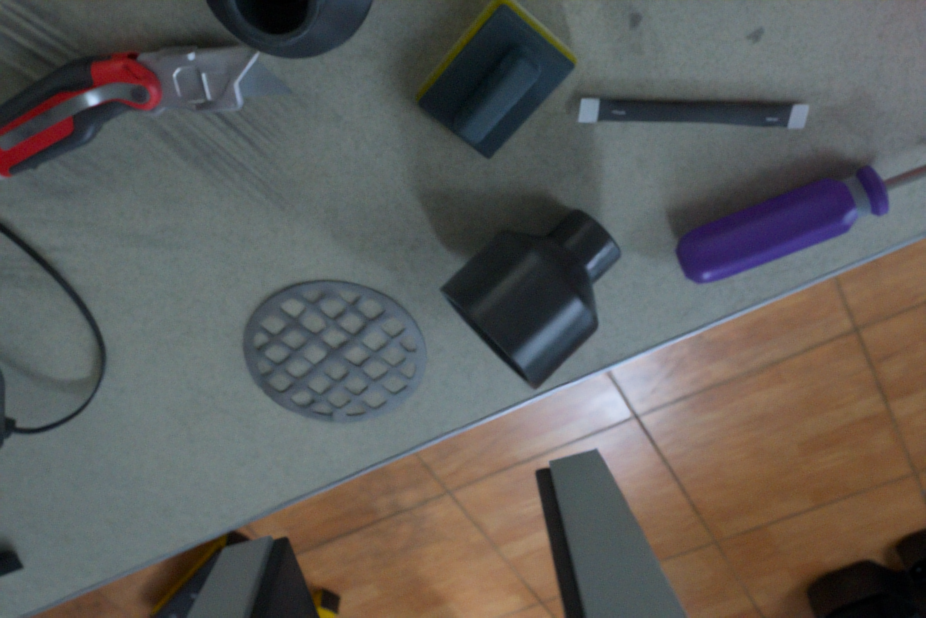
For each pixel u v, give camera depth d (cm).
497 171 46.3
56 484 59.6
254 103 44.1
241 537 182.3
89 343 52.7
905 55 42.9
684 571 190.5
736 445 169.0
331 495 176.5
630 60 42.9
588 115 43.9
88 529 62.2
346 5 36.1
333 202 47.3
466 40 41.2
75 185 46.7
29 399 55.2
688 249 46.7
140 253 49.1
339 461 58.6
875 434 167.4
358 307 51.2
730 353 156.0
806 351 155.8
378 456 58.3
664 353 156.0
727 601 196.4
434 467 172.2
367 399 55.4
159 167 46.1
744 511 179.6
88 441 57.3
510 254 43.6
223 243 48.8
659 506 178.8
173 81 42.0
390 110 44.3
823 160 46.1
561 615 199.2
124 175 46.4
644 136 45.2
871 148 45.7
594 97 44.0
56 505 60.8
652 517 180.6
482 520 181.0
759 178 46.6
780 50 42.7
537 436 167.5
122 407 55.7
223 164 46.0
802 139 45.4
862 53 42.8
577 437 167.7
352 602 196.2
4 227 47.8
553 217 47.9
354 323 52.0
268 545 11.2
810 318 151.7
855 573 186.8
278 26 34.8
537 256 43.1
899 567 189.8
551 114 44.5
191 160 45.9
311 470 59.0
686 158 45.9
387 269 49.8
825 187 45.3
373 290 50.5
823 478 174.2
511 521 181.3
